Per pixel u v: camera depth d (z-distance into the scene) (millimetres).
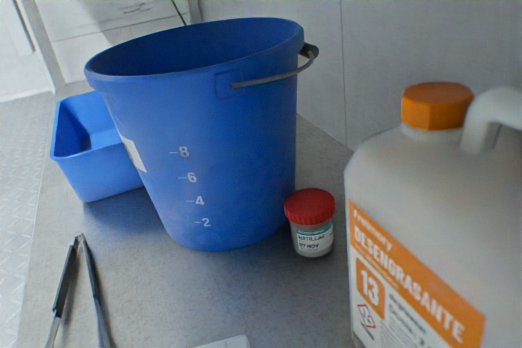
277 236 614
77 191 762
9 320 857
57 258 646
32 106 2179
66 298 565
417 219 263
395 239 288
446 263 243
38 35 1449
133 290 560
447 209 244
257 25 648
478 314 229
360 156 319
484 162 266
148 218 705
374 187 301
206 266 580
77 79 1683
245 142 507
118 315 525
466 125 274
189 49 688
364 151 317
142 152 527
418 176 272
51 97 2274
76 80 1683
